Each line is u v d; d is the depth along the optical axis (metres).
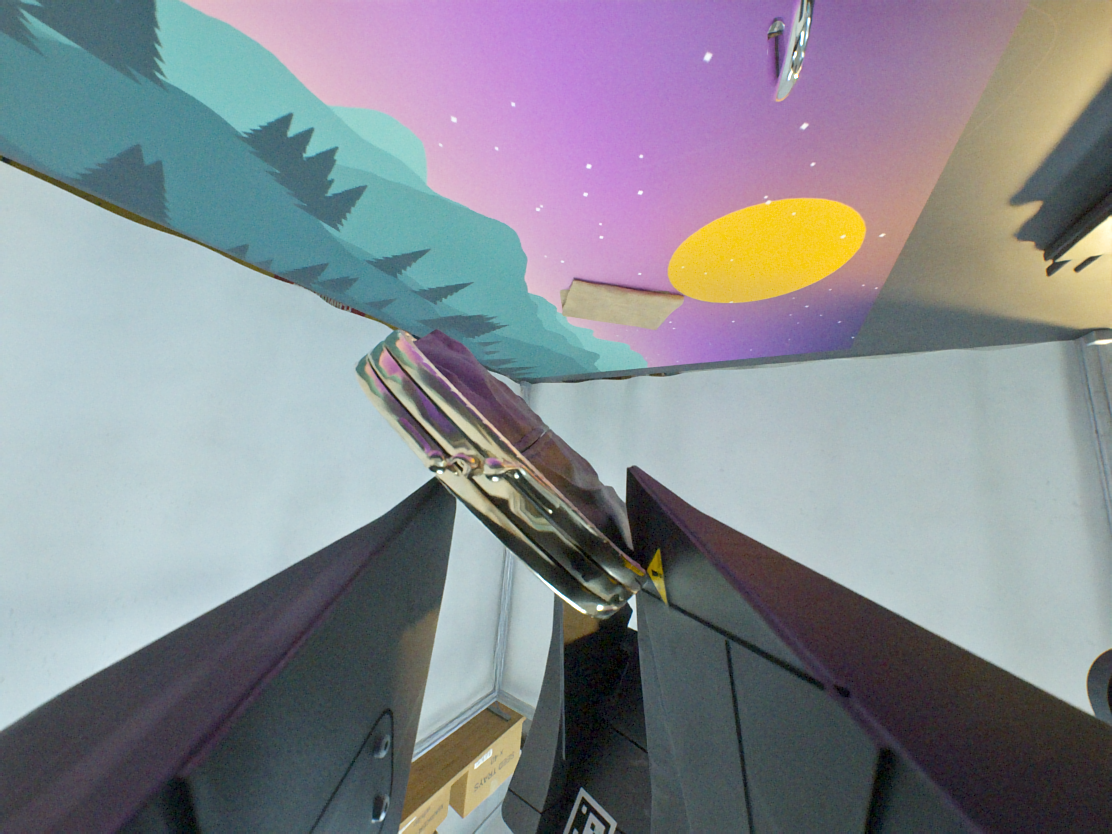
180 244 0.489
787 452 0.749
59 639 0.399
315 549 0.626
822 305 0.517
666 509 0.070
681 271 0.464
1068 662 0.512
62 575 0.403
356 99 0.277
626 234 0.403
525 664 0.968
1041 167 0.284
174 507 0.482
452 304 0.619
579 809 0.144
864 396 0.690
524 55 0.238
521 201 0.367
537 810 0.140
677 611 0.064
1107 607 0.496
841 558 0.657
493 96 0.266
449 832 1.701
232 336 0.538
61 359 0.412
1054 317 0.497
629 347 0.748
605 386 1.009
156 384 0.465
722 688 0.050
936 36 0.210
